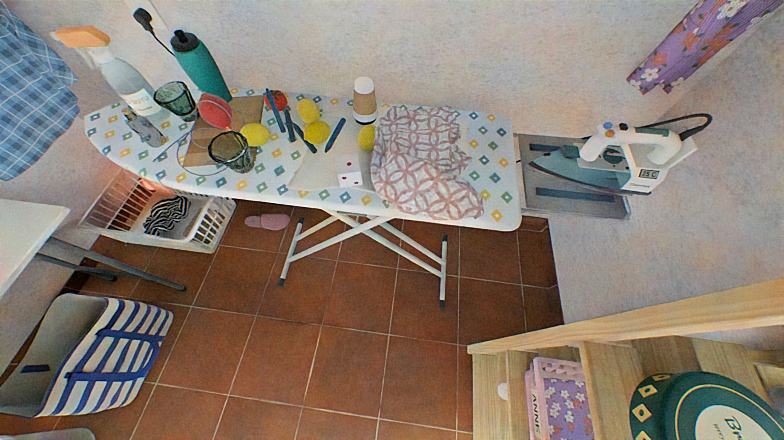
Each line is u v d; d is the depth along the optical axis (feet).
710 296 1.051
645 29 2.304
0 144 2.707
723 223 2.273
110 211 4.904
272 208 5.360
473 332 4.354
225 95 2.386
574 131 3.305
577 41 2.450
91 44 1.840
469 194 1.916
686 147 1.805
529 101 3.032
